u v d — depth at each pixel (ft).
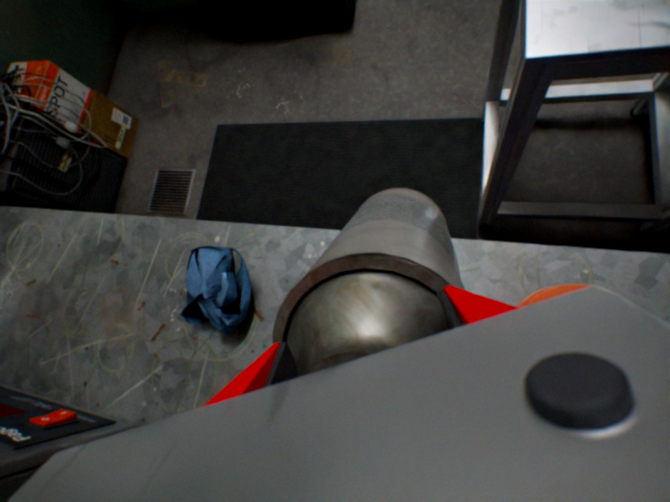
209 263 1.385
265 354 0.335
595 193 3.668
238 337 1.448
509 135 2.114
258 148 4.990
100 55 6.024
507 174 2.606
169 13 6.203
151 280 1.636
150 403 1.493
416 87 4.525
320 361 0.312
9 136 4.333
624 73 1.551
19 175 4.162
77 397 1.605
